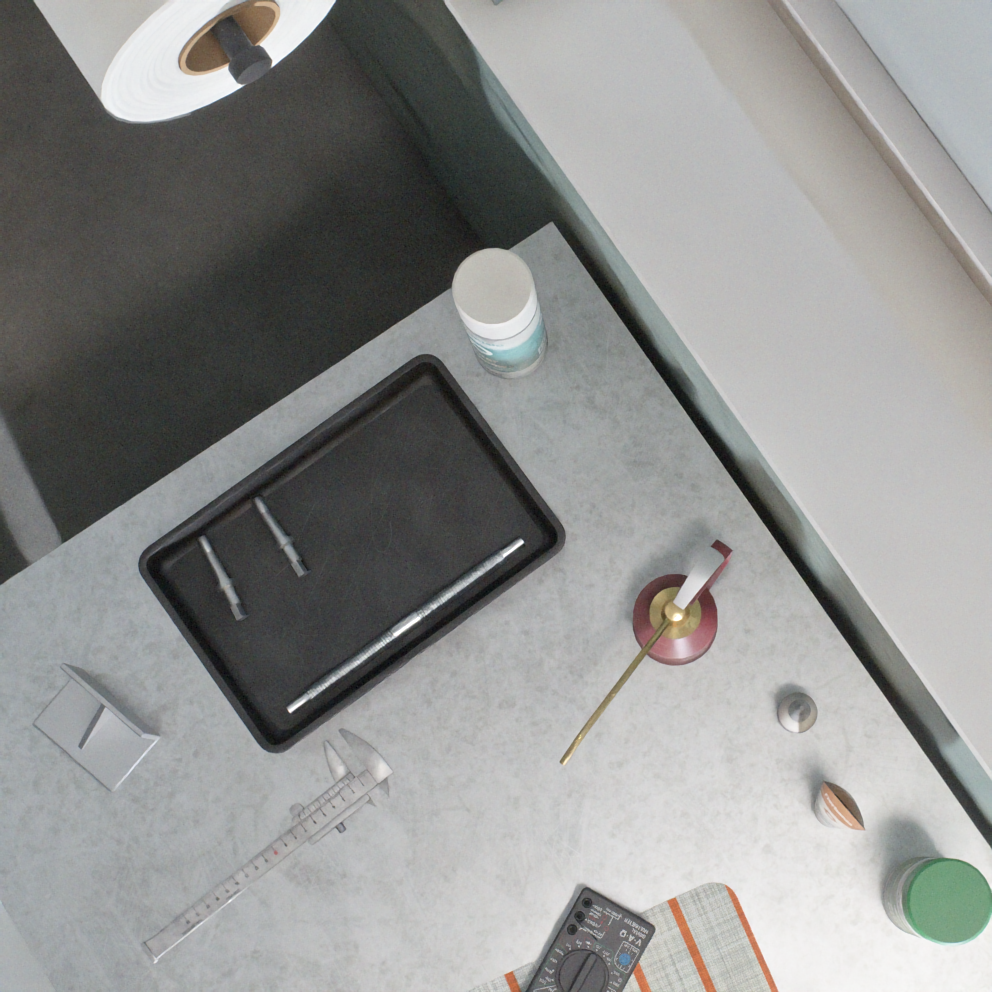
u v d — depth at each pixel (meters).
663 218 1.603
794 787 1.926
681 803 1.924
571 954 1.875
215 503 1.940
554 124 1.617
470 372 1.995
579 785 1.928
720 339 1.586
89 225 2.956
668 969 1.897
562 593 1.958
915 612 1.550
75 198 2.963
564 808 1.924
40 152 2.975
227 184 2.964
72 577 1.965
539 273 2.012
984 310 1.589
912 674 1.785
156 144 2.976
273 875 1.916
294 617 1.953
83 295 2.938
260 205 2.959
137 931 1.908
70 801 1.929
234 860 1.919
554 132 1.616
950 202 1.555
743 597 1.956
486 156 2.281
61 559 1.968
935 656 1.544
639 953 1.876
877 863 1.913
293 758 1.934
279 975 1.901
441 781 1.929
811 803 1.923
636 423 1.986
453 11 1.646
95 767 1.929
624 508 1.972
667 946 1.900
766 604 1.955
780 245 1.599
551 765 1.931
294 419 1.989
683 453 1.980
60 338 2.928
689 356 1.831
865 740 1.933
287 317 2.930
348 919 1.909
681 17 1.631
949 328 1.586
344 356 2.920
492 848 1.919
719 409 1.862
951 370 1.581
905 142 1.563
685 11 1.632
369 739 1.936
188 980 1.901
